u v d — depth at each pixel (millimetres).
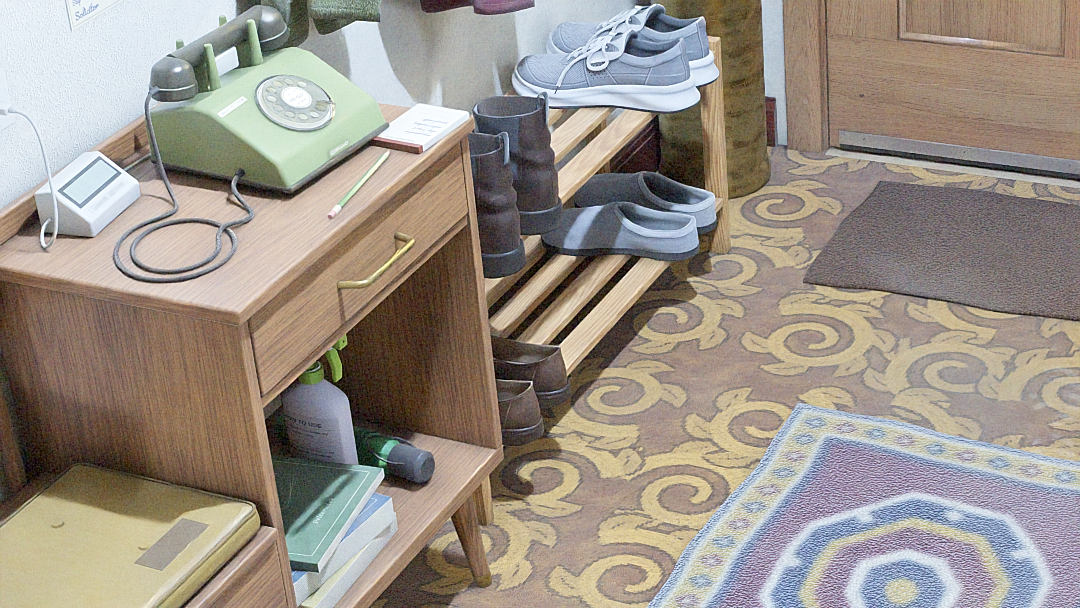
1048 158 3907
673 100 3386
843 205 3912
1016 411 3267
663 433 3300
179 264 2391
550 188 3043
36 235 2487
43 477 2568
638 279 3505
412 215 2601
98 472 2490
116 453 2503
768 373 3426
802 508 3086
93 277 2382
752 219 3895
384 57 3190
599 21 3815
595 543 3065
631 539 3065
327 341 2484
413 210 2602
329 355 2725
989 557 2946
